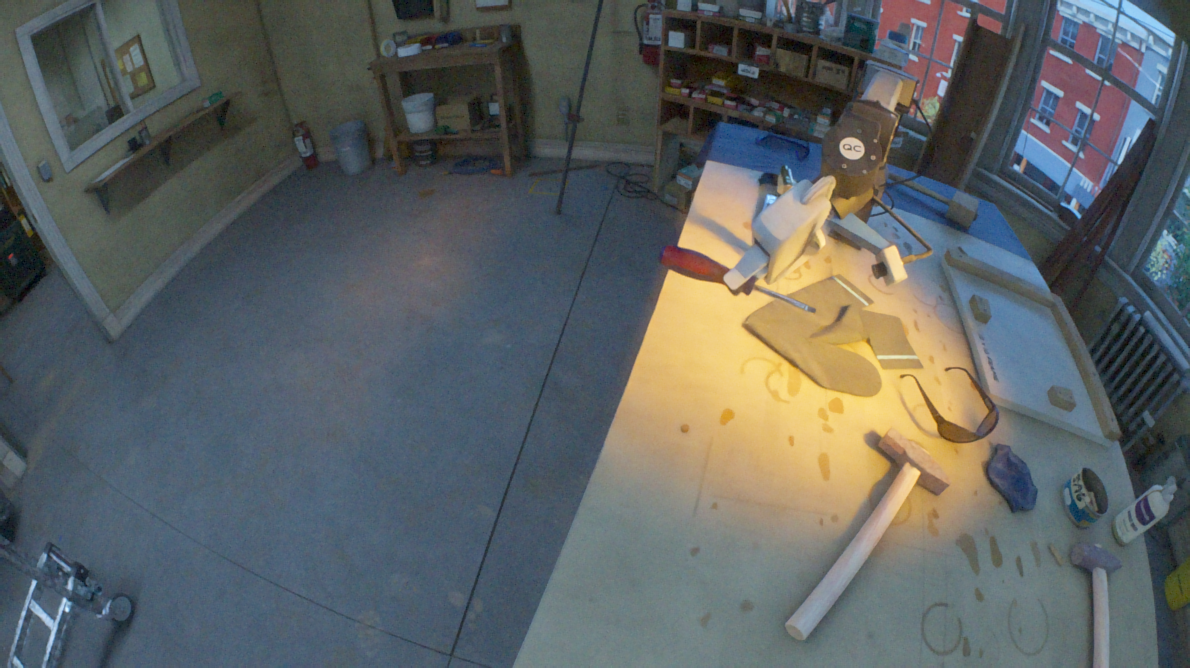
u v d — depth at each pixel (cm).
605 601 44.2
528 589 126.5
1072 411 52.7
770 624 41.3
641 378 63.1
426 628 118.7
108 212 186.7
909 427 55.7
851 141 34.6
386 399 173.6
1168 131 70.6
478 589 126.6
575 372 179.4
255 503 143.7
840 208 40.5
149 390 182.0
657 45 231.1
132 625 107.8
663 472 53.7
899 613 39.9
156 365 193.7
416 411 169.4
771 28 166.1
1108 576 35.0
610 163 302.7
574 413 166.8
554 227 248.7
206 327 210.6
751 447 55.3
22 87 95.3
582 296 208.8
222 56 231.1
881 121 37.4
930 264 81.9
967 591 39.9
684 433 57.1
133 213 206.4
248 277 238.3
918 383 56.5
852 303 72.3
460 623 120.0
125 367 194.6
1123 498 41.9
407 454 157.2
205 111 217.7
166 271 243.4
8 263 249.4
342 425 165.9
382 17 249.0
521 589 126.5
